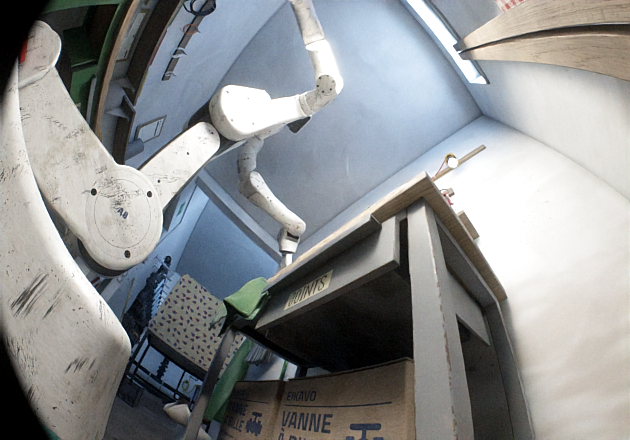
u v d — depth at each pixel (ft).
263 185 2.878
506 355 1.461
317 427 0.924
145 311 8.076
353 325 1.484
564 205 2.332
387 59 5.522
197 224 12.300
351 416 0.894
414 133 6.692
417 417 0.503
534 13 0.642
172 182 1.008
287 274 1.614
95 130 1.209
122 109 2.304
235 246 13.099
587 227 1.916
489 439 1.179
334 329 1.533
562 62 0.734
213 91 5.725
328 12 4.711
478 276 1.723
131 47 1.519
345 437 0.801
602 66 0.470
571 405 0.977
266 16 4.442
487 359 1.783
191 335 5.413
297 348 1.845
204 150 1.301
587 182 2.244
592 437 0.662
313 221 8.559
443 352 0.631
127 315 5.204
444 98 6.064
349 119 6.513
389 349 1.674
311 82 5.882
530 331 1.697
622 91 1.012
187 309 5.788
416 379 0.611
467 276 1.692
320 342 1.674
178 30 2.332
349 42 5.249
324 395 1.101
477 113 6.227
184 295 5.947
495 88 3.883
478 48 2.122
